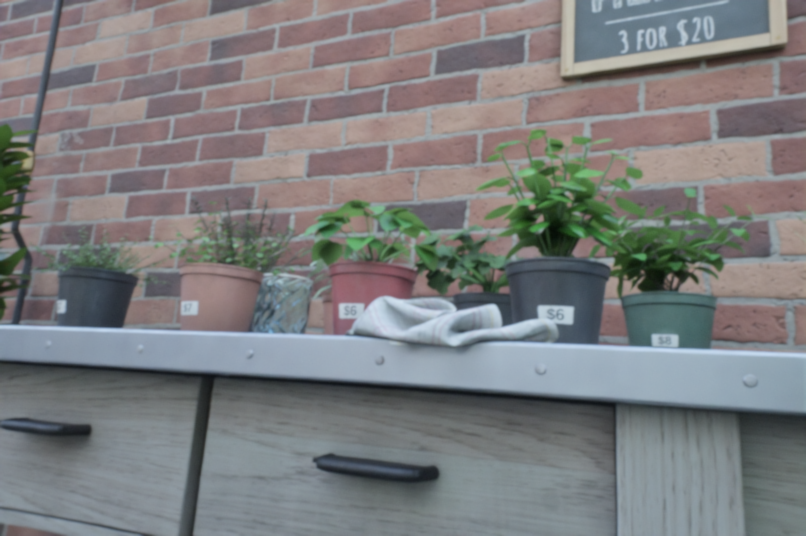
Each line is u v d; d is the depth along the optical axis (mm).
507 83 1202
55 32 1694
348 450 488
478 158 1192
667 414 383
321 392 509
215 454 538
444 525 445
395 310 465
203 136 1502
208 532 523
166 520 543
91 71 1730
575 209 562
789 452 374
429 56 1289
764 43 1012
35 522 603
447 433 459
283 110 1419
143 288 1471
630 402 376
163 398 575
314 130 1370
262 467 516
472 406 456
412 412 474
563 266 545
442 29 1291
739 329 950
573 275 546
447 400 464
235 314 708
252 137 1439
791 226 953
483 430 449
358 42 1374
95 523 574
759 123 1004
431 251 664
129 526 558
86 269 786
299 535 489
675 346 771
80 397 617
